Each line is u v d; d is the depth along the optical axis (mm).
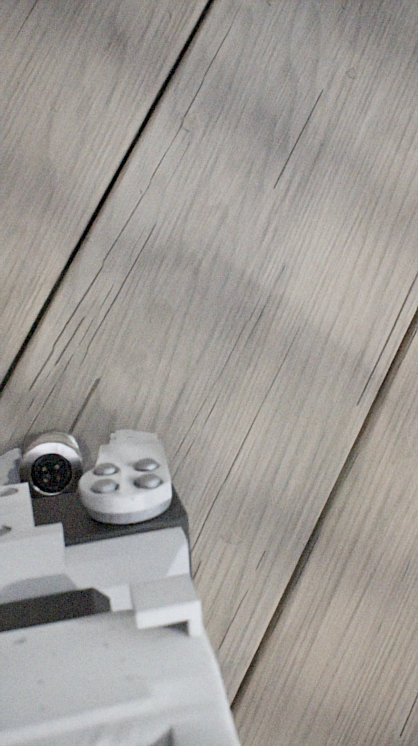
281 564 246
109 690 76
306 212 246
